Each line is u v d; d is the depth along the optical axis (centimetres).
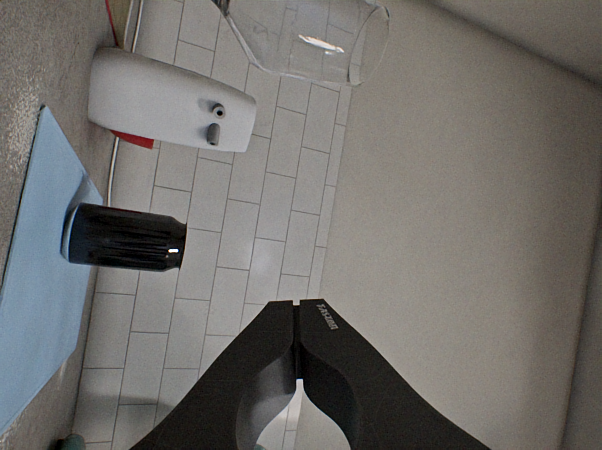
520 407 120.0
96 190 53.2
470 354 110.3
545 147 117.4
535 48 110.5
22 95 21.9
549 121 117.4
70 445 52.9
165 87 40.8
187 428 8.2
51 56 25.9
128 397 74.9
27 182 24.6
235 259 81.5
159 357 76.7
